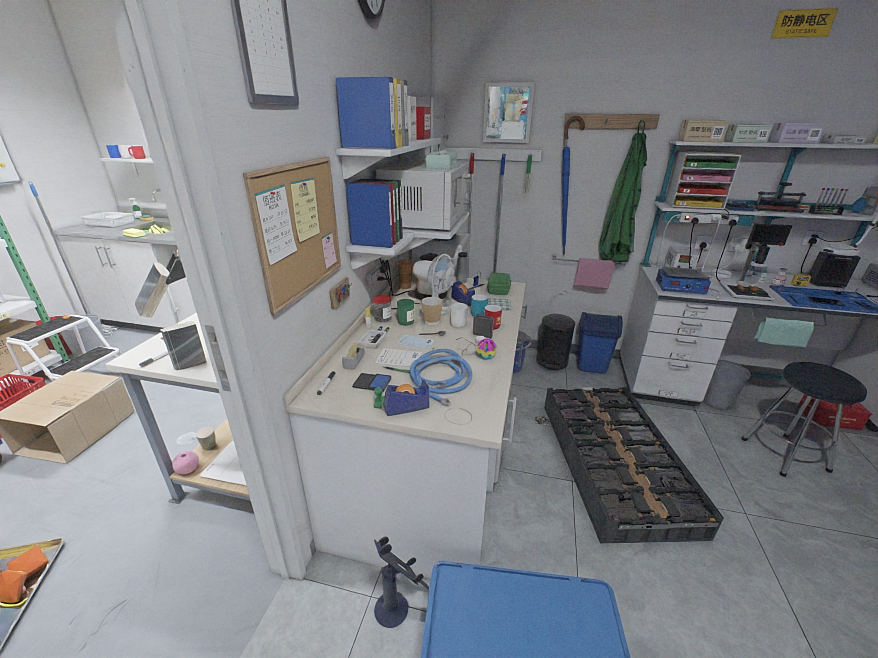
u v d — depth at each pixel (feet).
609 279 9.530
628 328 9.925
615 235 8.769
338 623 5.117
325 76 4.766
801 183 8.095
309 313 5.029
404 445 4.597
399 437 4.560
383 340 6.079
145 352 5.748
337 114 5.133
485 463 4.426
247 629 5.055
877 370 8.231
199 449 6.970
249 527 6.289
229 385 4.207
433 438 4.445
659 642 4.952
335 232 5.357
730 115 7.888
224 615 5.194
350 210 5.606
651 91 8.014
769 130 7.474
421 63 8.081
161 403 8.939
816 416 8.357
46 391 7.843
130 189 11.943
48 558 5.843
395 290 7.782
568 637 4.063
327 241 5.184
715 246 8.950
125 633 5.013
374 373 5.312
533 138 8.864
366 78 4.833
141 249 10.344
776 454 7.688
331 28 4.773
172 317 11.140
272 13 3.741
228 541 6.084
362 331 6.325
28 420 7.114
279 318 4.432
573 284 10.068
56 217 10.777
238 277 3.682
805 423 6.934
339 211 5.479
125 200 12.158
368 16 5.567
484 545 6.044
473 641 4.028
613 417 7.843
